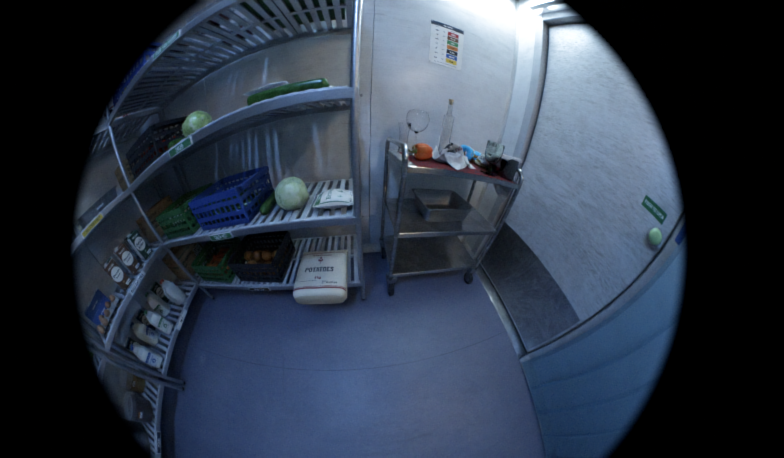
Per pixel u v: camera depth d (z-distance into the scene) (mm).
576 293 424
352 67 249
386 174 891
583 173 324
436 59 452
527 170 685
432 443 423
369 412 564
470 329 897
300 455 334
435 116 708
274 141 684
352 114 348
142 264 296
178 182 579
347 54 421
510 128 668
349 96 308
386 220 1214
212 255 891
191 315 735
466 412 525
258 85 424
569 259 481
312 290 734
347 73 502
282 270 866
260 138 645
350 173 922
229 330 760
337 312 981
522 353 712
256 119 467
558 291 542
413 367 746
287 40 267
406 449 410
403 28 318
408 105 661
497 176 623
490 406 519
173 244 468
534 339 658
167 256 584
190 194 582
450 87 573
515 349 746
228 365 591
